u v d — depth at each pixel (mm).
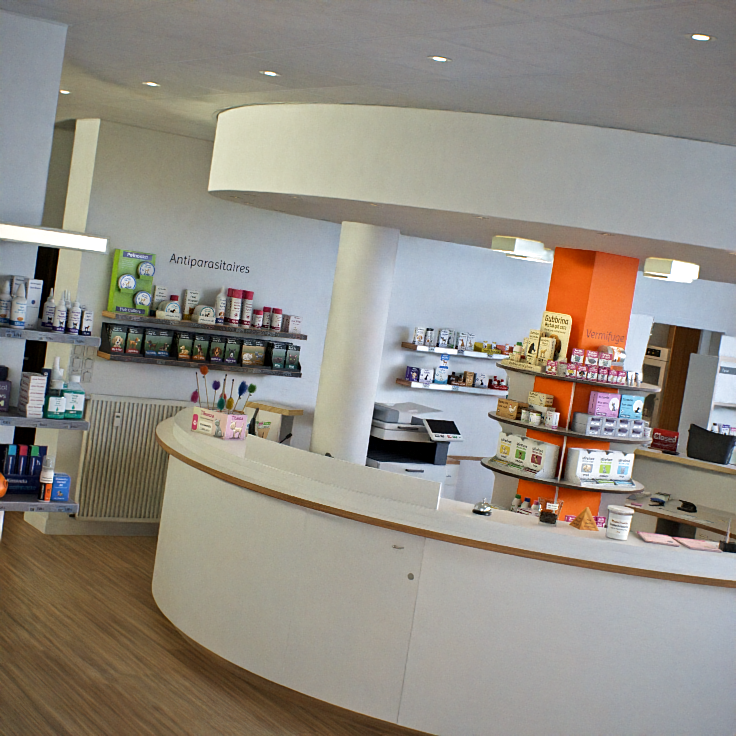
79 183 9226
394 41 4408
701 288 12398
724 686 5914
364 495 6141
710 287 12462
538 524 5999
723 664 5902
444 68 4809
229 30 4671
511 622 5897
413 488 6044
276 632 6418
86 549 8962
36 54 5013
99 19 4840
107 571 8460
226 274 9699
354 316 9035
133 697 6199
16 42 4965
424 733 6126
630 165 5725
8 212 5042
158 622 7493
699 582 5741
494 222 6360
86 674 6422
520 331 11281
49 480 4995
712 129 5312
